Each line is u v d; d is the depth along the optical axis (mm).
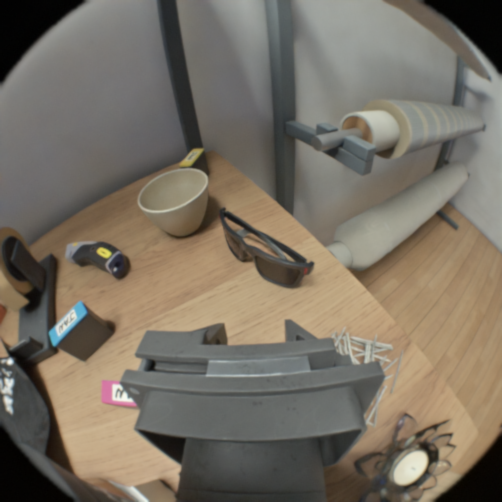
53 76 208
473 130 659
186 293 273
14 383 170
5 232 199
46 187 352
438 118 446
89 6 118
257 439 57
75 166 372
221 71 402
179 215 277
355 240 733
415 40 483
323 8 335
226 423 63
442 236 1433
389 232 751
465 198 1476
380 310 237
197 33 308
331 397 69
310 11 338
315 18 360
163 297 272
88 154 375
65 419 161
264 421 63
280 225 333
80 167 381
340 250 740
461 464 389
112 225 372
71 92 262
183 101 360
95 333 216
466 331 949
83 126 329
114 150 406
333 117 644
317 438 70
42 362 207
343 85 565
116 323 250
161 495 106
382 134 395
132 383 74
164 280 288
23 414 140
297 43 411
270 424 62
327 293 259
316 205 915
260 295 265
